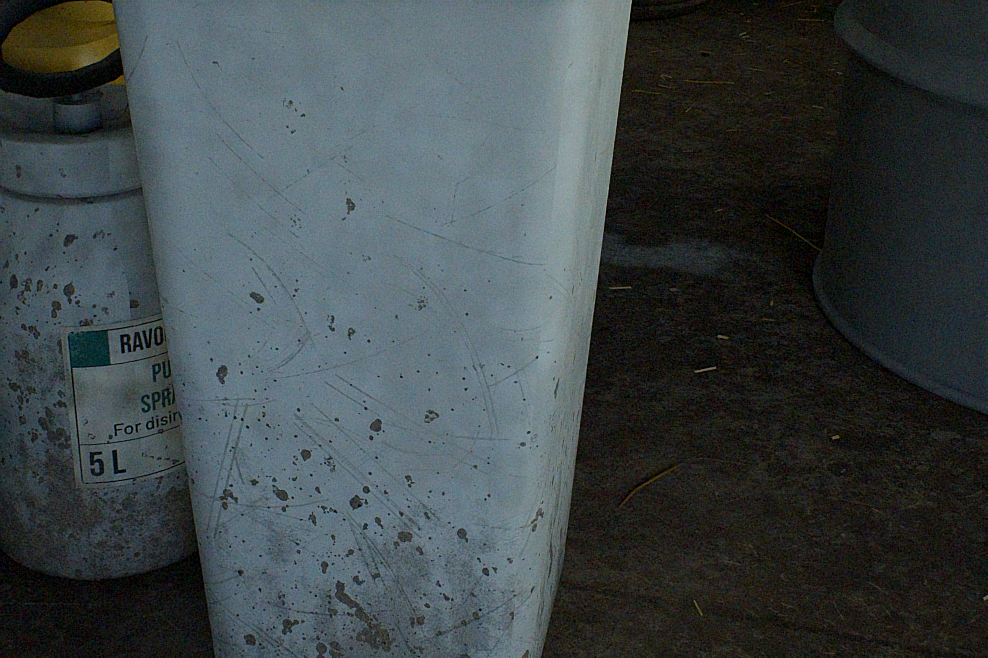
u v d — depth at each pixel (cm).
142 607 115.5
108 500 113.6
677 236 182.0
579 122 83.0
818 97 231.5
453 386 89.7
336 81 82.4
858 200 154.3
